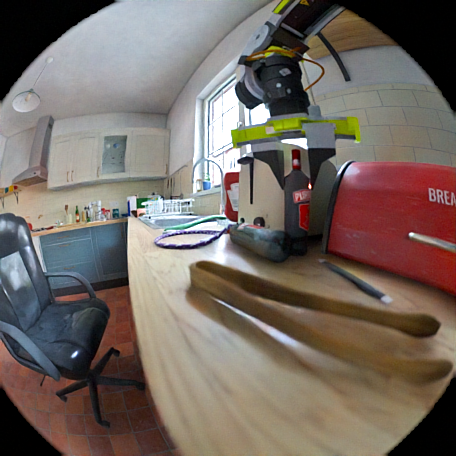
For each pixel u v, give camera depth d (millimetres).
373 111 245
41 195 1279
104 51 420
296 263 189
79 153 1354
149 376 50
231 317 97
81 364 305
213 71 907
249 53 123
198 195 1326
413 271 94
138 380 679
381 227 138
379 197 143
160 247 278
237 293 98
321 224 298
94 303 619
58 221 1426
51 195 1401
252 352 68
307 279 144
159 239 345
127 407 466
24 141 735
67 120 1188
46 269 1178
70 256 1394
